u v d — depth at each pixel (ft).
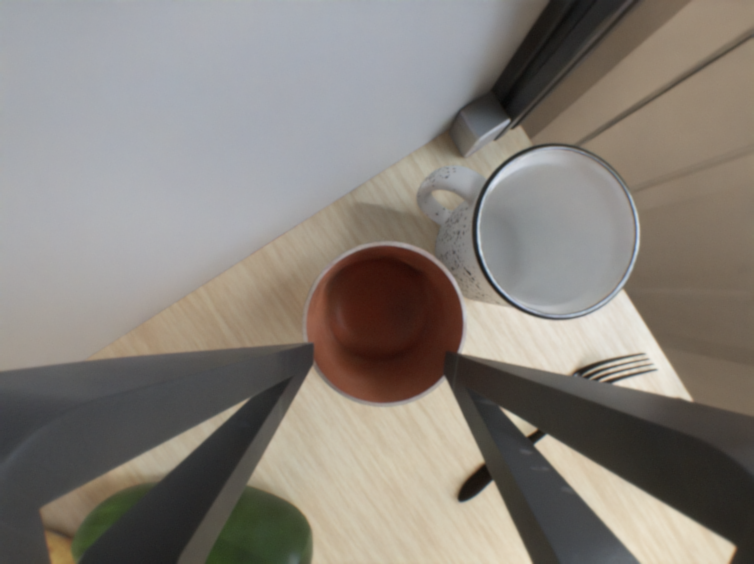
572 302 0.411
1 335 0.327
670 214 1.306
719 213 1.143
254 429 0.200
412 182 0.630
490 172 0.646
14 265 0.246
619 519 0.664
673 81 1.030
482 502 0.637
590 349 0.662
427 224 0.632
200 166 0.273
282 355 0.228
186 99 0.204
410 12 0.257
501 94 0.545
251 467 0.193
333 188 0.540
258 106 0.250
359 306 0.615
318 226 0.612
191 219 0.346
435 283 0.465
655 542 0.671
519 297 0.539
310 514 0.605
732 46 0.869
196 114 0.220
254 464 0.197
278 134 0.300
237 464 0.174
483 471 0.624
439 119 0.546
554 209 0.518
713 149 1.043
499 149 0.648
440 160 0.636
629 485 0.667
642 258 1.559
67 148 0.185
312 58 0.238
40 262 0.261
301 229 0.609
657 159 1.218
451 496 0.631
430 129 0.566
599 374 0.663
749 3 0.774
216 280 0.594
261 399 0.228
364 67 0.286
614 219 0.418
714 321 1.405
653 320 1.727
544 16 0.400
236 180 0.329
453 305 0.404
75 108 0.168
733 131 0.971
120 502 0.489
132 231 0.300
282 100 0.260
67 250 0.268
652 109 1.133
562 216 0.511
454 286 0.366
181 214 0.325
